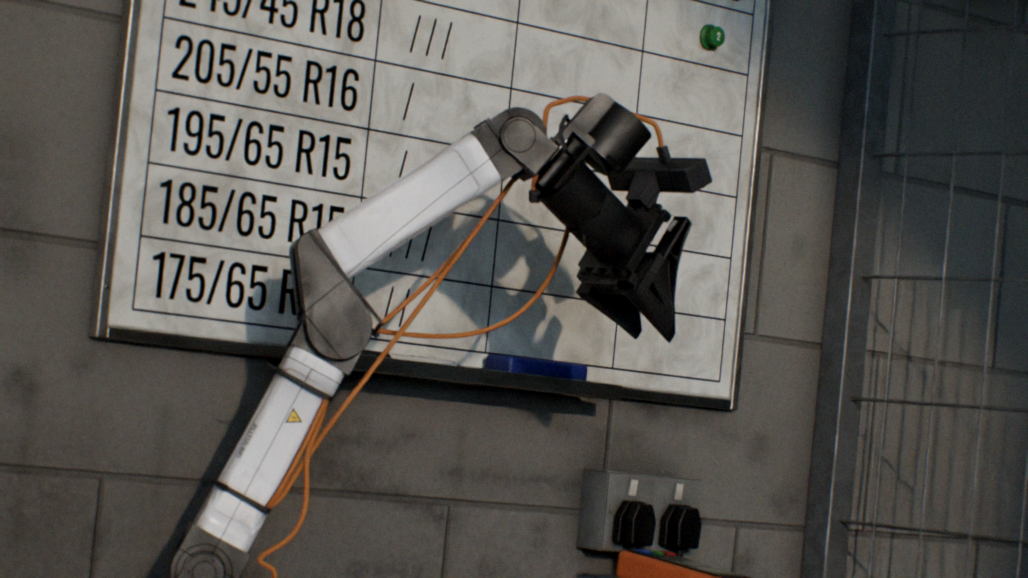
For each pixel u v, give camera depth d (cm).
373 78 293.4
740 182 329.7
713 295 327.2
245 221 283.1
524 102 307.3
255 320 284.2
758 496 334.7
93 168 272.5
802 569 339.6
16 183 266.9
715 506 330.0
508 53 305.6
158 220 276.2
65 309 270.8
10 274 266.7
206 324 280.2
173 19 276.8
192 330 279.2
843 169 341.6
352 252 263.8
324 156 289.5
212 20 279.8
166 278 277.0
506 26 305.3
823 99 340.6
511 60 305.9
